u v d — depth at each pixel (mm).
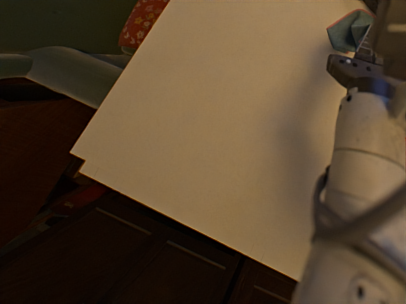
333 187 111
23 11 606
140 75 427
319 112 424
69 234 793
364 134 126
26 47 635
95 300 659
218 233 370
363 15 471
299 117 420
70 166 899
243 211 377
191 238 940
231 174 390
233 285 1004
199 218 374
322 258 85
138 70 429
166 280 772
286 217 377
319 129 416
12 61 593
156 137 400
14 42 610
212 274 843
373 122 131
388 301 69
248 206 379
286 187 389
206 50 445
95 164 386
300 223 376
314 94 432
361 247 78
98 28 787
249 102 423
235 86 429
